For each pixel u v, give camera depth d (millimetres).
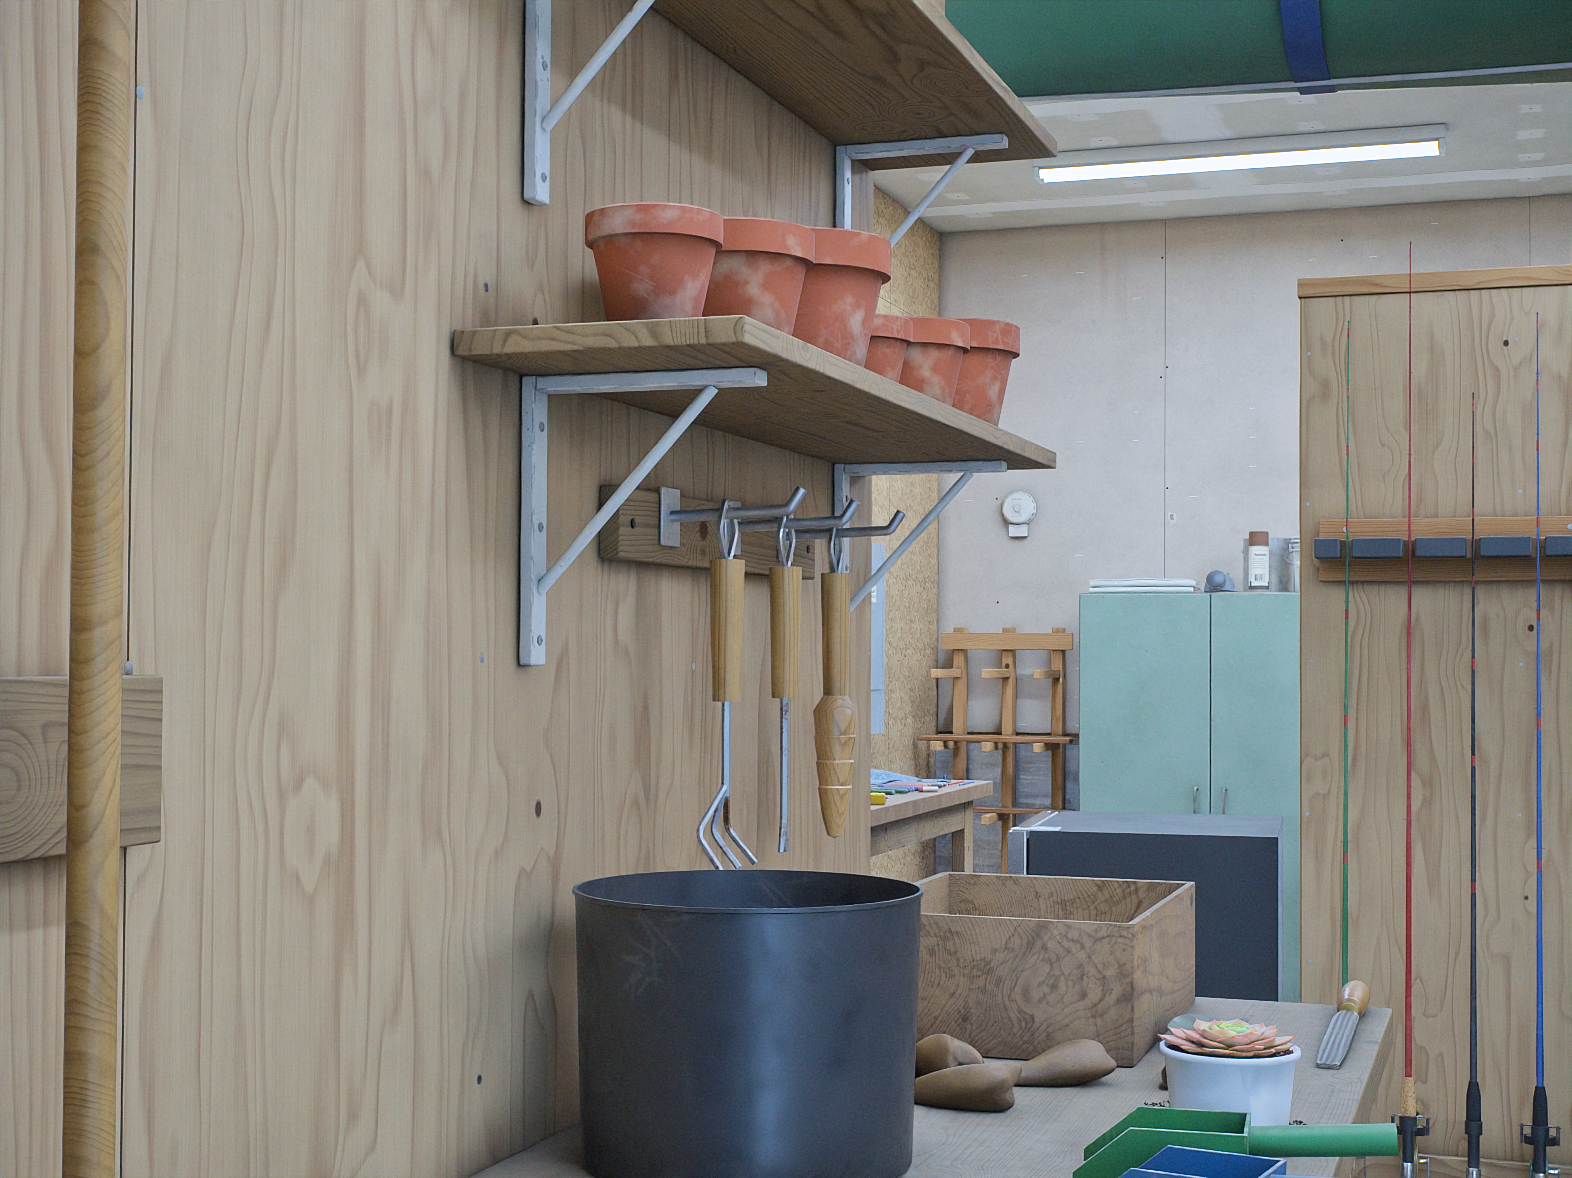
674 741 1866
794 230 1637
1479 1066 4001
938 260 7692
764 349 1439
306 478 1301
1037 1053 1926
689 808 1899
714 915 1429
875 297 1820
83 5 989
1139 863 4497
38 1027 1065
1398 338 4084
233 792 1227
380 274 1386
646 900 1650
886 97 2102
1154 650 6948
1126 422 7472
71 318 1090
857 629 2382
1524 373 4006
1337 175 6752
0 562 1039
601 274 1500
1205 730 6886
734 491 2010
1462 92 5750
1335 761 4103
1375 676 4082
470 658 1504
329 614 1326
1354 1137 1448
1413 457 4069
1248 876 4441
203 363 1200
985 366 2256
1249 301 7340
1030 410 7588
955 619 7661
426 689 1443
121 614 993
